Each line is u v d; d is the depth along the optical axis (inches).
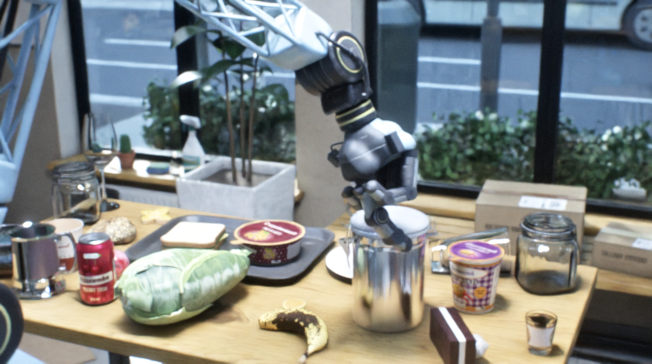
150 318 56.74
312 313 56.81
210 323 59.04
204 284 58.11
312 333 55.14
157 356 56.27
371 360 53.98
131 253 69.72
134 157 160.47
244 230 69.79
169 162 163.65
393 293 56.39
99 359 130.76
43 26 159.52
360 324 58.07
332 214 146.10
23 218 174.59
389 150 50.25
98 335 57.85
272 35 49.65
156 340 56.78
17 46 163.21
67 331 58.89
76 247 61.04
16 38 162.79
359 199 52.02
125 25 160.40
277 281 64.69
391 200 50.26
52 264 62.96
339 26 136.43
